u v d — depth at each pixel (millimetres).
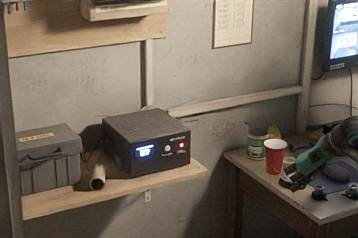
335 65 2390
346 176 2114
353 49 2408
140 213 2269
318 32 2395
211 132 2304
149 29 2023
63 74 1947
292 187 1953
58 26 1872
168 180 1900
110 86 2040
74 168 1845
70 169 1839
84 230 2176
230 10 2161
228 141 2357
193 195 2362
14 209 896
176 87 2165
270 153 2139
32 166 1773
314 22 2342
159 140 1897
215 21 2147
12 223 877
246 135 2391
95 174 1832
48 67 1916
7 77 827
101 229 2209
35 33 1845
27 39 1840
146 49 2041
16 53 1838
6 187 854
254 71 2307
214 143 2328
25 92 1906
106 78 2023
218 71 2229
